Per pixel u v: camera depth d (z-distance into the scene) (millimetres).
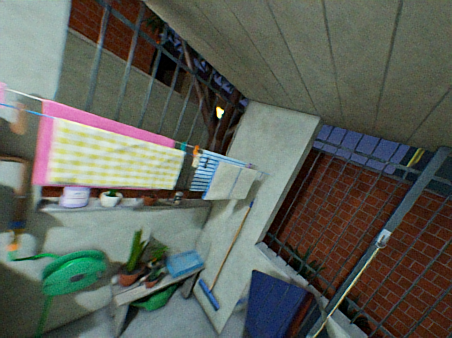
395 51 460
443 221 1874
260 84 1110
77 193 891
